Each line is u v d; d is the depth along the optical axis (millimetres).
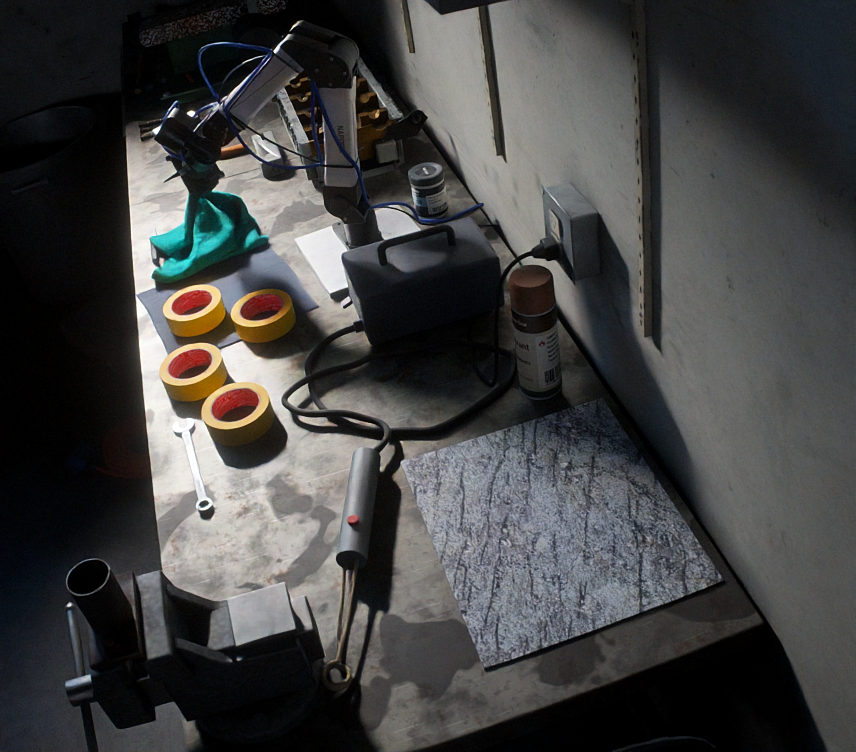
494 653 1134
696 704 1303
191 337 1733
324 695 1123
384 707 1100
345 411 1484
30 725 2131
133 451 2857
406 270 1600
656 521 1253
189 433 1523
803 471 942
